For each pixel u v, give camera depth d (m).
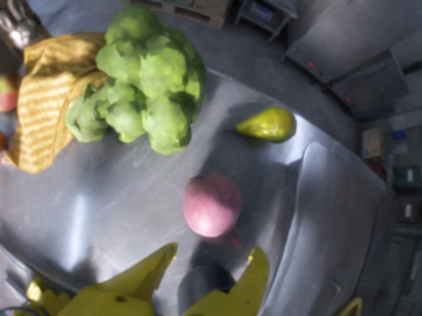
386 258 0.305
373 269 0.262
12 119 0.125
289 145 0.263
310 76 1.569
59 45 0.116
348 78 1.155
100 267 0.164
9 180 0.120
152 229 0.192
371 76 0.939
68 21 0.821
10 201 0.117
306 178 0.184
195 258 0.204
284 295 0.166
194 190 0.159
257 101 0.252
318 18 0.770
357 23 0.595
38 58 0.127
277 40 1.481
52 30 0.759
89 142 0.176
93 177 0.175
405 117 1.109
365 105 1.320
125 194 0.186
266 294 0.163
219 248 0.214
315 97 1.546
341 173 0.212
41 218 0.141
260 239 0.233
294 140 0.267
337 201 0.205
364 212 0.235
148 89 0.090
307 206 0.184
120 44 0.067
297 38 1.058
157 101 0.098
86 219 0.166
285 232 0.197
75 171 0.167
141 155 0.196
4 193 0.112
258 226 0.234
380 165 1.246
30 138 0.122
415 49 0.591
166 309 0.182
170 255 0.093
